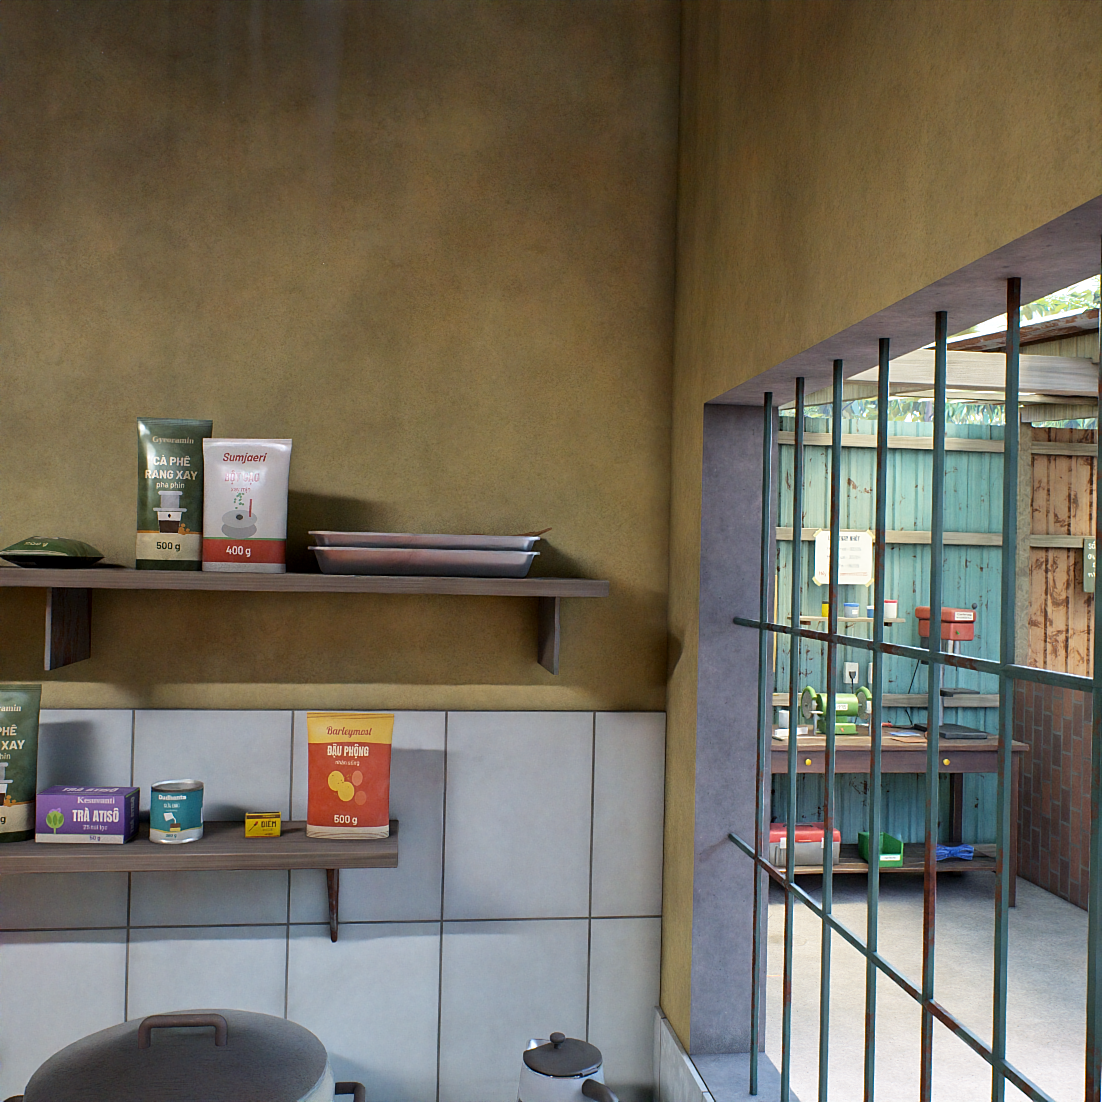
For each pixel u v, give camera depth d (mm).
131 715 1719
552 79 1824
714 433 1653
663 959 1818
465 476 1802
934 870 1030
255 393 1758
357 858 1569
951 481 6328
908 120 987
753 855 1539
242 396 1755
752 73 1449
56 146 1718
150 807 1613
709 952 1649
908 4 992
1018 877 6185
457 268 1802
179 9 1744
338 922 1761
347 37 1779
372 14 1785
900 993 4445
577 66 1830
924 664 6126
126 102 1733
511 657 1811
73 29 1722
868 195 1070
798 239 1261
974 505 6346
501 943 1796
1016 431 909
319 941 1757
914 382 3135
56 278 1717
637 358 1842
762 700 1526
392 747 1773
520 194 1816
